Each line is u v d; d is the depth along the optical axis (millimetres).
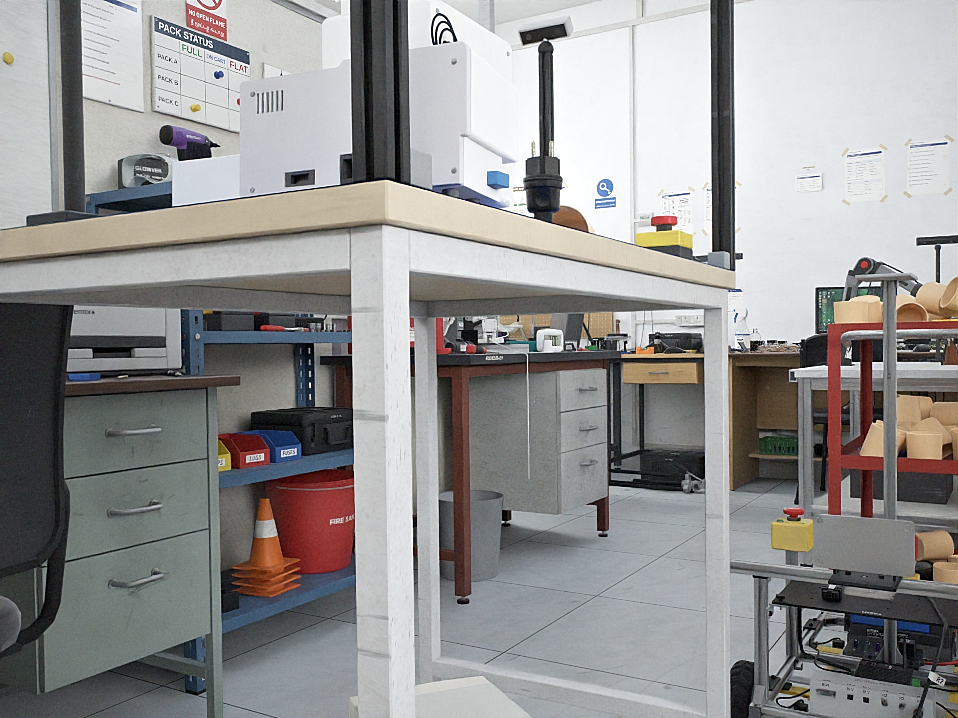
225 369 2649
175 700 2034
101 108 2289
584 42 5833
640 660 2252
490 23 3973
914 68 4828
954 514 2903
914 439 2145
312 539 2551
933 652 1731
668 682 2104
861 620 1802
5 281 830
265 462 2328
